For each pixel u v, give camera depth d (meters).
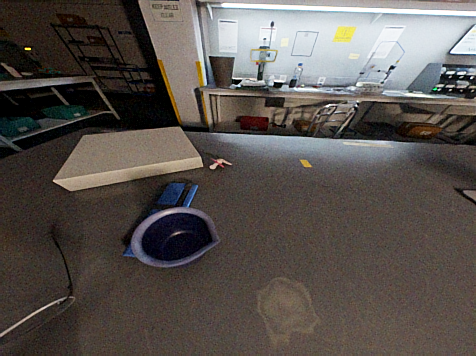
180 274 0.180
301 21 1.539
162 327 0.144
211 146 0.460
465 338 0.145
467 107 1.585
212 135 0.530
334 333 0.145
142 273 0.180
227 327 0.145
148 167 0.309
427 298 0.169
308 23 1.548
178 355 0.131
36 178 0.313
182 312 0.153
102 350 0.131
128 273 0.179
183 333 0.141
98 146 0.362
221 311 0.155
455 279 0.186
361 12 1.468
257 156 0.419
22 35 3.913
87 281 0.172
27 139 2.104
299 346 0.137
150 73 4.498
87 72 4.567
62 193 0.281
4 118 1.851
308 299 0.165
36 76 1.867
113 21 3.627
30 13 3.591
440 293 0.174
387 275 0.187
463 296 0.172
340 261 0.199
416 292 0.174
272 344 0.138
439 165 0.412
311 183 0.330
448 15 1.454
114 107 3.649
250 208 0.267
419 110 2.231
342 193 0.307
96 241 0.210
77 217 0.240
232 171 0.357
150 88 4.508
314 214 0.261
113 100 4.262
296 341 0.140
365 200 0.293
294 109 2.319
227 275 0.181
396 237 0.230
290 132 2.200
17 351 0.129
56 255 0.193
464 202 0.297
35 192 0.281
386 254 0.208
